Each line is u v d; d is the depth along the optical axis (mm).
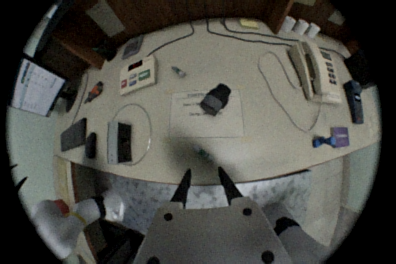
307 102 207
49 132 420
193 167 238
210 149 239
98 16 206
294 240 118
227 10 279
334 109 178
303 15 188
